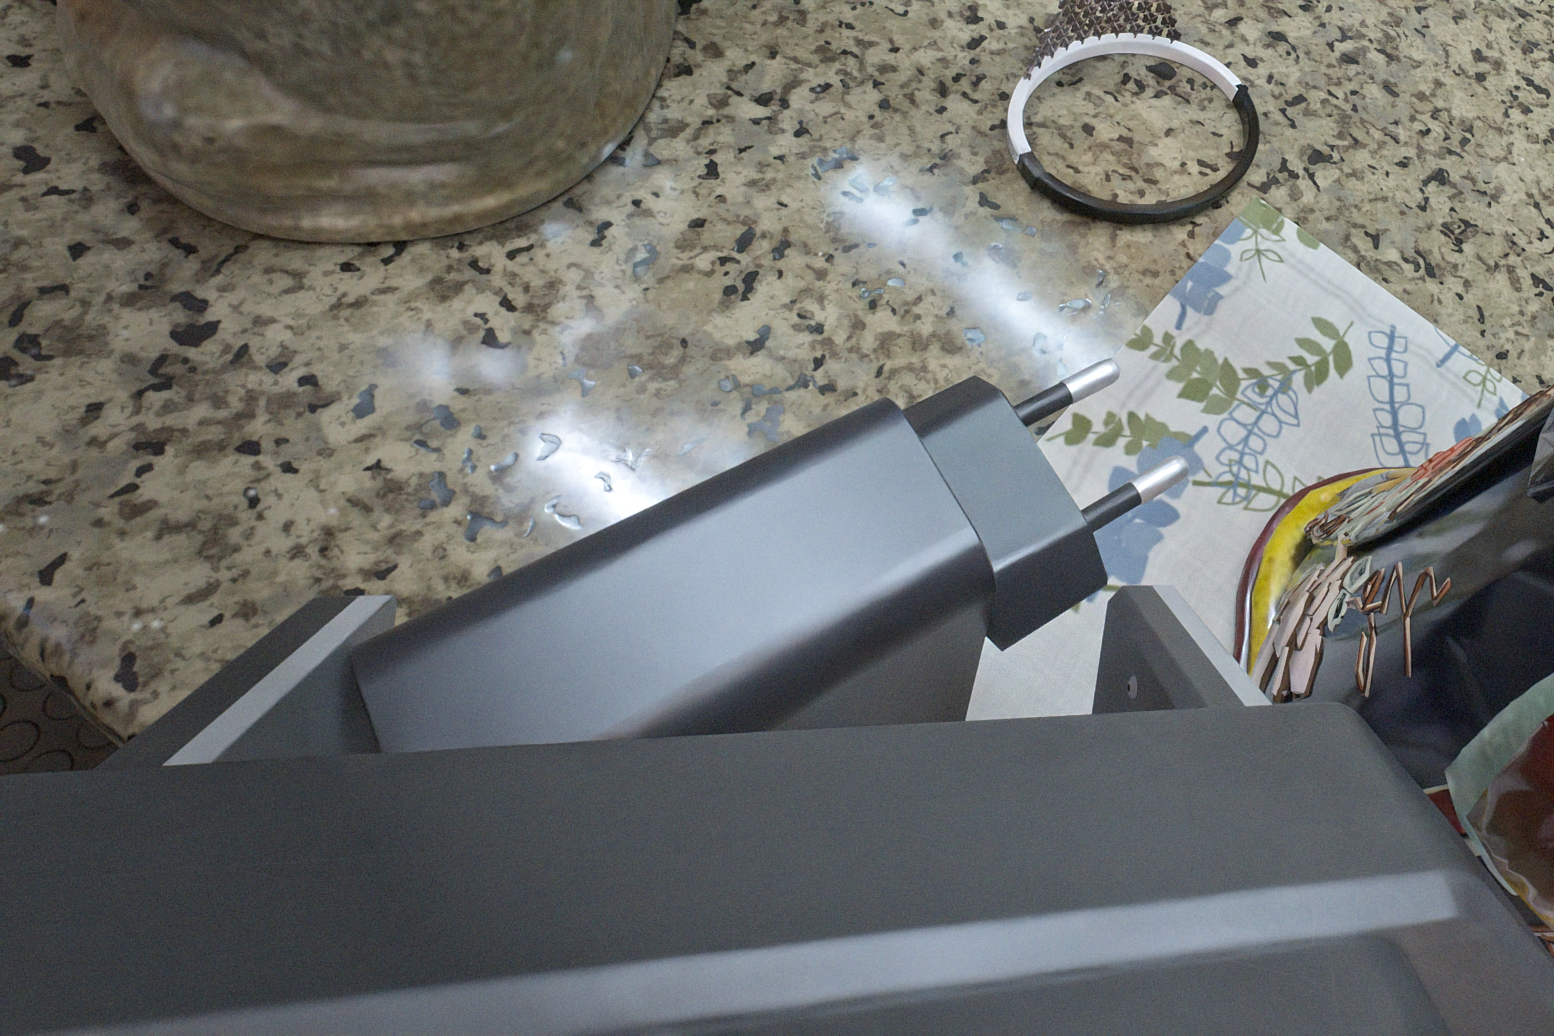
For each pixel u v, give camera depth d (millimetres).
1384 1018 69
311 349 201
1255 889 75
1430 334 285
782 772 79
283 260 207
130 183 206
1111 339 255
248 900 62
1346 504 220
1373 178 310
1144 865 75
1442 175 319
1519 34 366
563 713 113
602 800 74
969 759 84
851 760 82
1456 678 143
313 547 185
